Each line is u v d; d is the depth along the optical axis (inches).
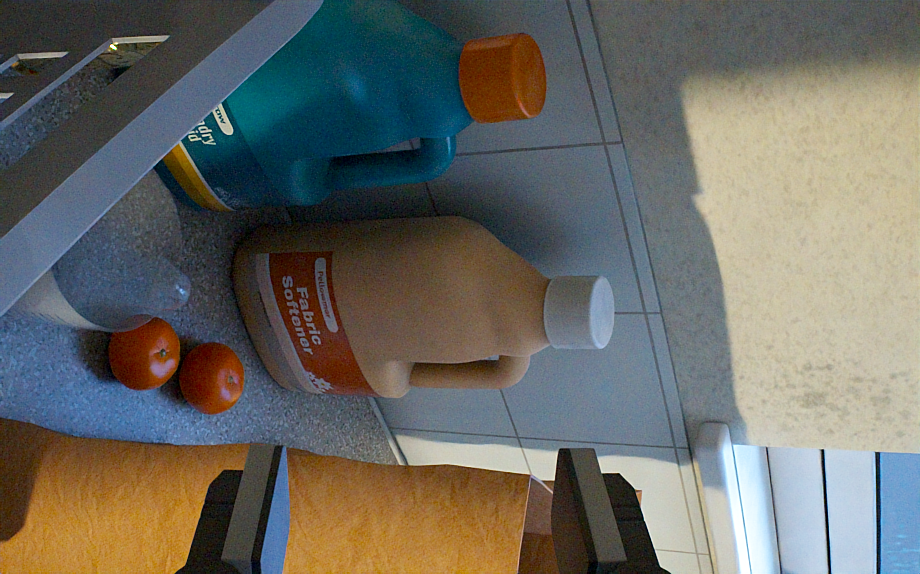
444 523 14.99
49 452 19.89
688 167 25.01
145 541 18.13
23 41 15.40
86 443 19.46
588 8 23.04
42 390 22.74
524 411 33.35
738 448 31.54
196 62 12.90
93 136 11.65
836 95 22.03
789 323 26.82
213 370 26.42
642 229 26.63
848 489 36.22
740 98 23.15
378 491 15.78
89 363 24.10
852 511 36.88
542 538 20.64
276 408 30.95
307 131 22.75
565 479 7.06
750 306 27.02
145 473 18.39
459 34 24.91
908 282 24.36
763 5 21.40
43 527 19.53
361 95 21.55
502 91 20.74
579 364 30.85
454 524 14.95
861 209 23.64
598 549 6.18
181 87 12.60
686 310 28.06
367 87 21.45
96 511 18.67
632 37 23.30
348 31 21.02
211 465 17.75
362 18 21.12
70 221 10.97
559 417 32.84
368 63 21.21
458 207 28.71
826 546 38.84
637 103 24.43
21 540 20.08
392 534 15.48
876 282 24.78
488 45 20.99
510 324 25.49
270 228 29.36
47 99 22.85
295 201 25.34
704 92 23.45
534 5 23.52
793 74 22.16
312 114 22.31
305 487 16.60
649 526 34.71
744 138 23.79
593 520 6.47
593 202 26.64
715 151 24.38
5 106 13.16
